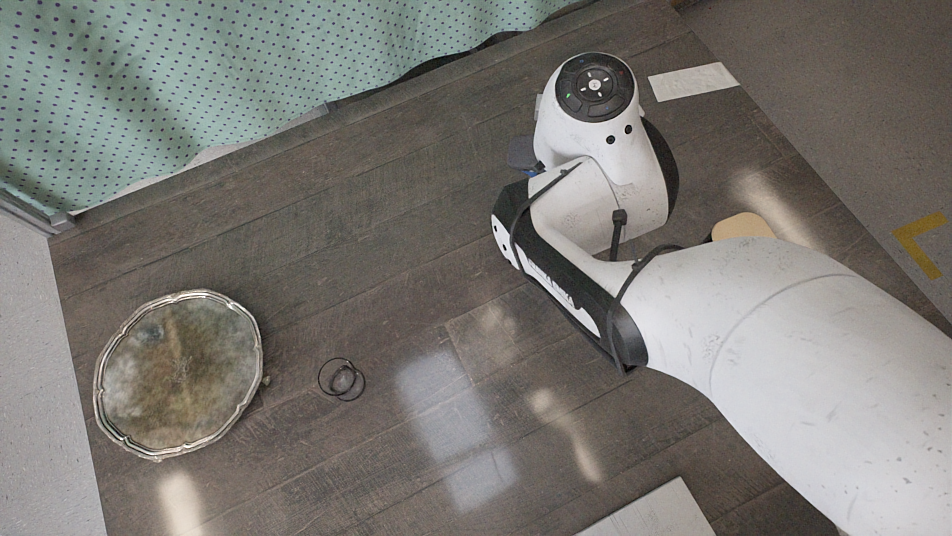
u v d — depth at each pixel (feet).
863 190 6.362
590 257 1.364
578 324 1.397
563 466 2.940
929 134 6.614
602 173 1.624
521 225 1.586
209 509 2.921
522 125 3.789
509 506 2.875
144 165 3.595
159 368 3.154
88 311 3.374
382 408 3.089
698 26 7.381
